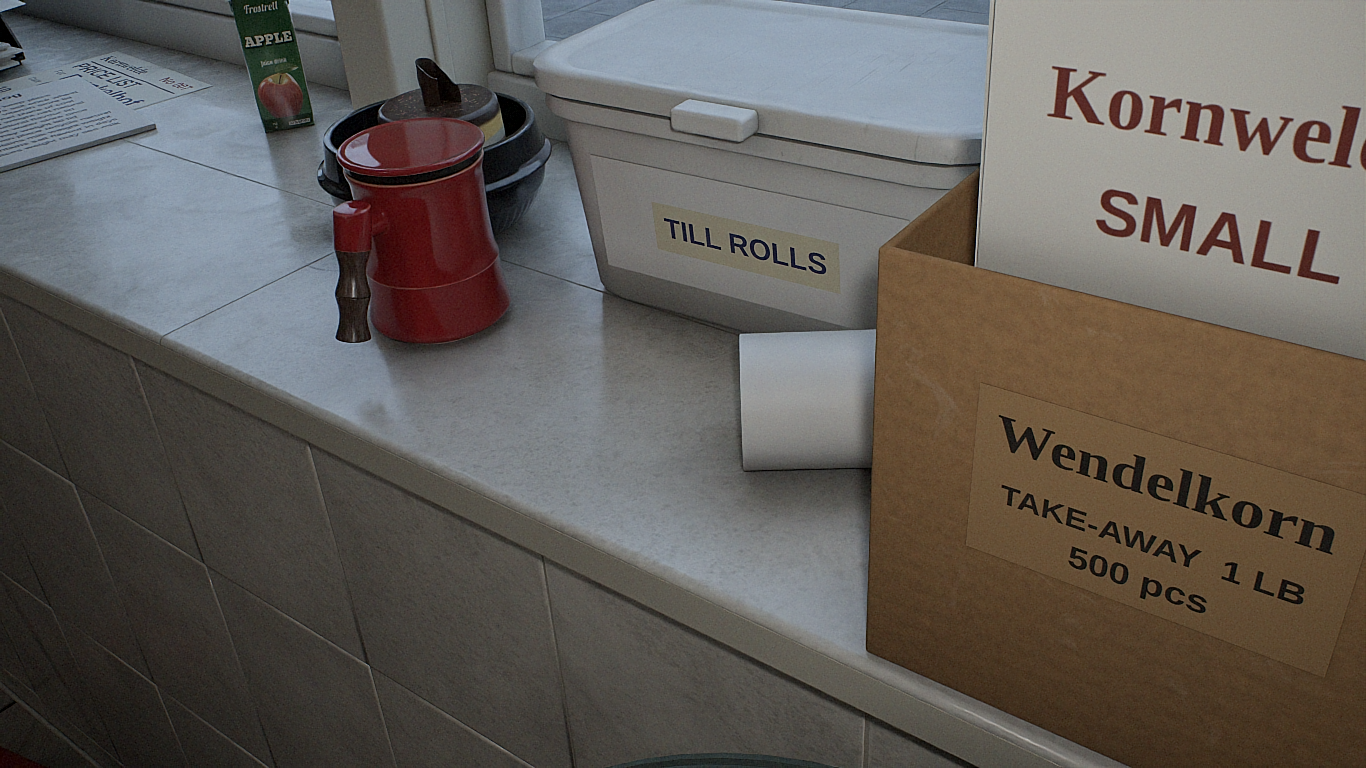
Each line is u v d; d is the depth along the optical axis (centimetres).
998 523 42.4
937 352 40.5
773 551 55.5
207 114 112.4
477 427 65.6
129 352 79.8
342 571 82.0
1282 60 31.1
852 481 59.6
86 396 95.6
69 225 92.2
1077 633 42.7
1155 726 42.6
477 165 69.8
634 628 63.0
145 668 120.8
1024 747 45.8
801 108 60.5
